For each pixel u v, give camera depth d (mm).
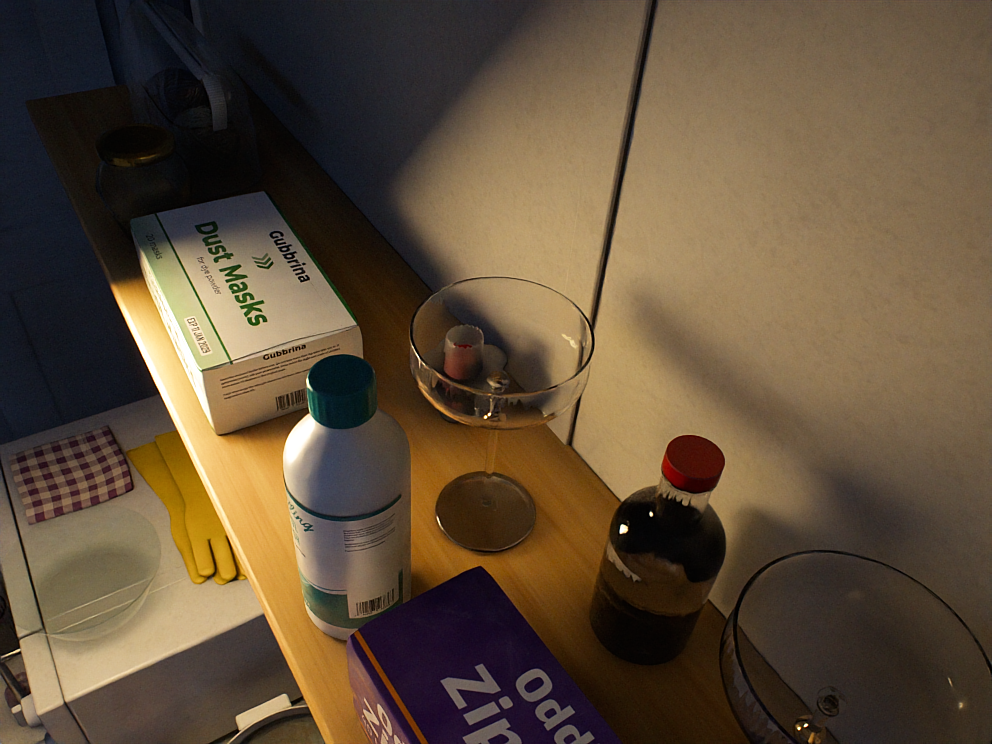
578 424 616
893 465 382
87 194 844
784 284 402
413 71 659
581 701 398
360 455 409
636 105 451
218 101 774
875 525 402
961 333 332
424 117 668
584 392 594
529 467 615
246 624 1069
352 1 713
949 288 330
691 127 421
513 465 616
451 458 617
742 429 462
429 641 415
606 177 485
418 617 425
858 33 328
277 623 511
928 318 342
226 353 588
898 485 383
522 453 625
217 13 1066
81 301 2224
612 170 479
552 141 528
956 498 358
